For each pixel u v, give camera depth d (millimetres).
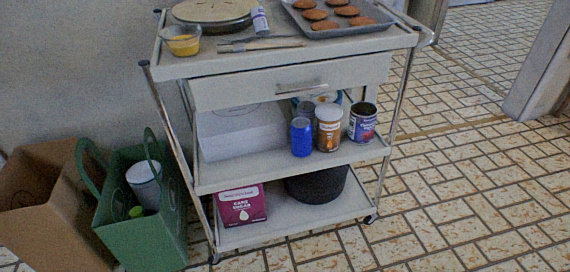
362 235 1240
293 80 707
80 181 1039
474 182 1450
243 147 940
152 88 651
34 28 872
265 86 697
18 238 901
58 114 1045
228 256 1177
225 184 865
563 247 1188
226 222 1096
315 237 1236
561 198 1371
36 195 1087
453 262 1147
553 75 1637
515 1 3600
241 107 986
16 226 871
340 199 1214
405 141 1685
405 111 1905
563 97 1788
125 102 1083
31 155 1075
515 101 1784
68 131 1093
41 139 1084
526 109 1738
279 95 722
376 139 1011
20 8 835
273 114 954
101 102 1060
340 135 1029
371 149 973
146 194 1147
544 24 1545
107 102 1065
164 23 820
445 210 1329
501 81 2174
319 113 890
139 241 980
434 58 2470
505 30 2910
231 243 1063
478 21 3105
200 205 924
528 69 1671
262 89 700
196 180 870
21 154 1054
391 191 1414
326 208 1181
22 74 938
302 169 914
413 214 1315
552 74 1606
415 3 2666
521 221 1281
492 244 1202
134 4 903
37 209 852
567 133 1720
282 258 1168
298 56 676
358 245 1206
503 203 1354
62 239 950
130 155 1195
